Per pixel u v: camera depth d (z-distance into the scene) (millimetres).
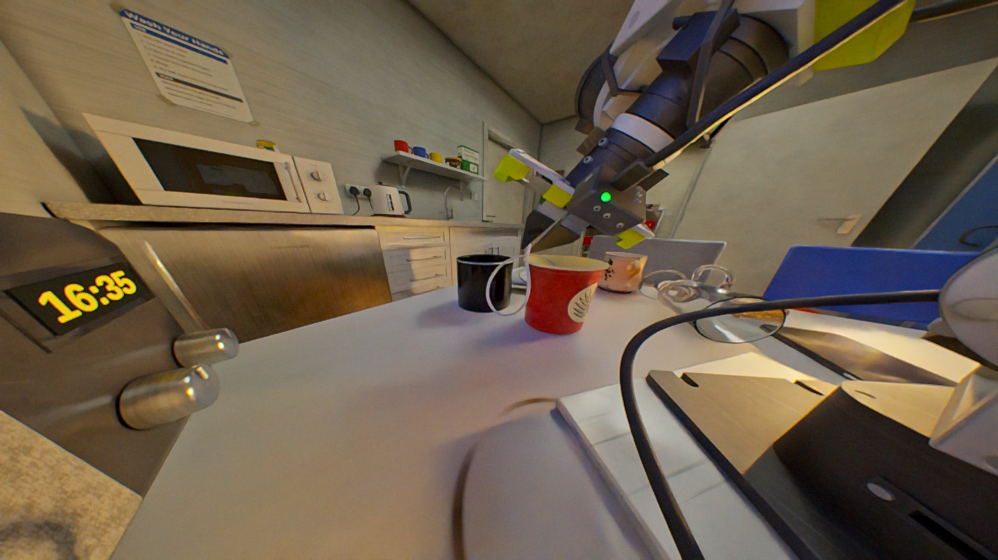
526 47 1424
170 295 497
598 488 94
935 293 78
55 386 61
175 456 102
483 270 249
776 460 93
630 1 1118
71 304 71
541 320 222
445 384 152
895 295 83
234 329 596
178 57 705
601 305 318
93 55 610
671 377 144
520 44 1402
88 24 594
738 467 90
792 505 78
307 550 74
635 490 87
